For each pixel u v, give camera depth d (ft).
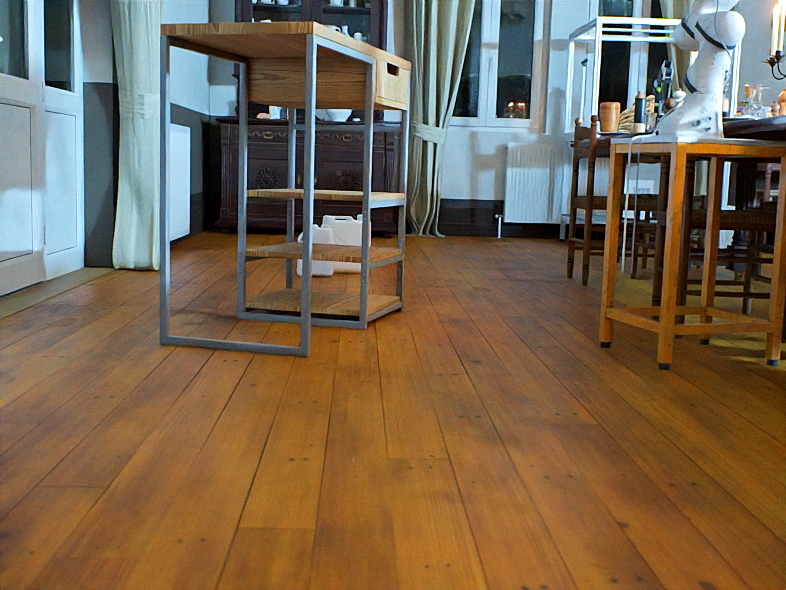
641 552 4.840
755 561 4.771
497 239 26.252
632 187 24.432
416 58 25.788
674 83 26.244
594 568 4.626
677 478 6.039
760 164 26.093
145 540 4.794
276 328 11.049
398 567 4.566
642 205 16.001
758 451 6.692
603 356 9.980
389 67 11.876
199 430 6.777
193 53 23.719
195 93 24.154
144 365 8.851
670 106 11.951
